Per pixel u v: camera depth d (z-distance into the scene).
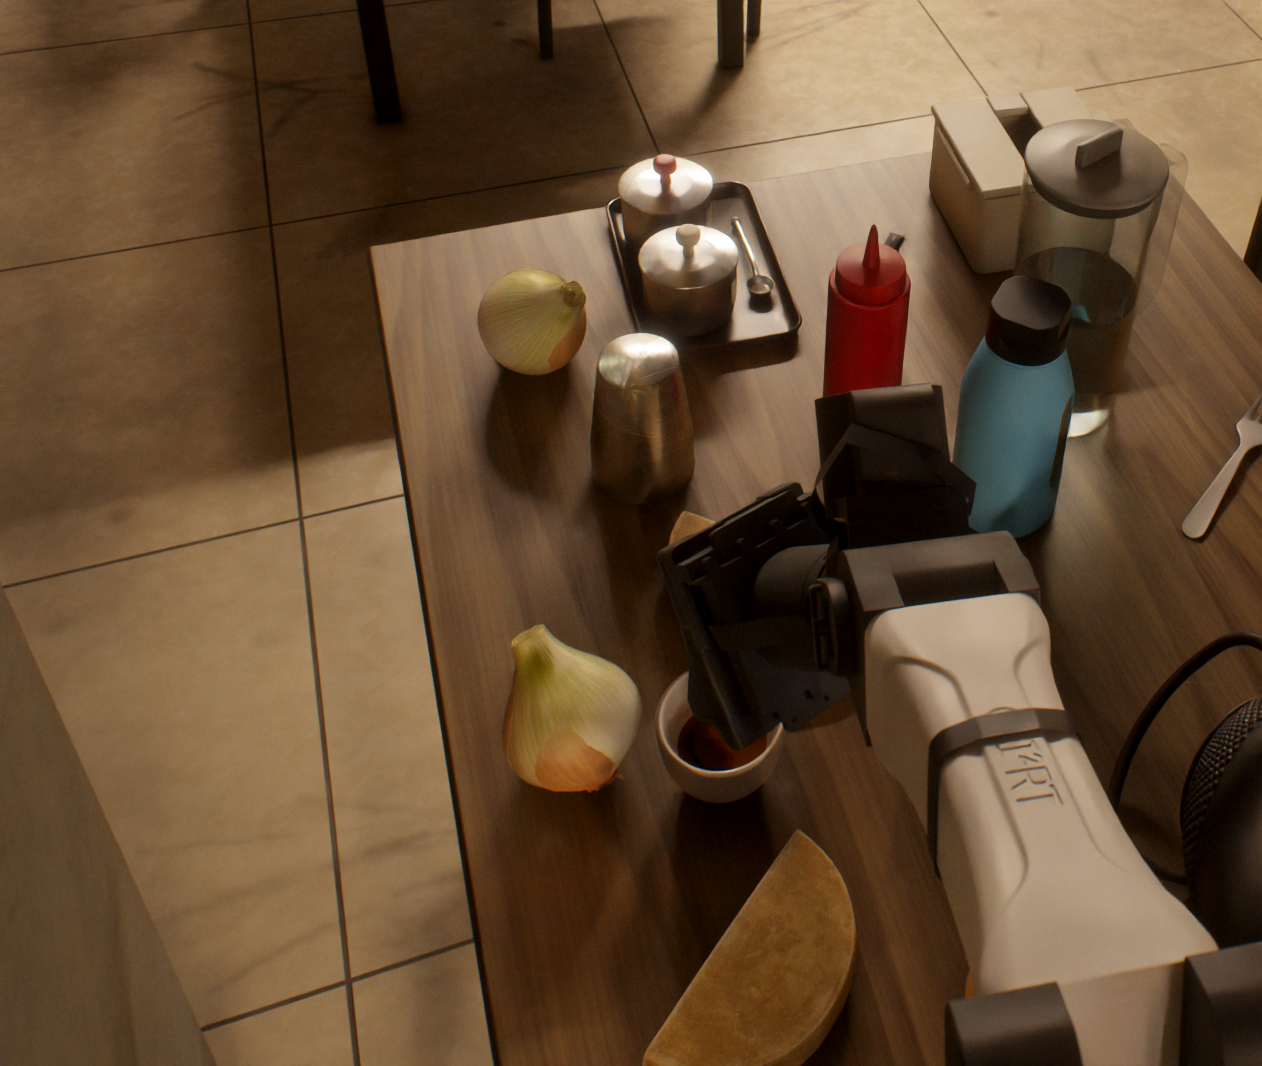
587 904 0.849
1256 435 1.172
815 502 0.681
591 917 0.844
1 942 0.812
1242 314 1.285
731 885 0.864
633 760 0.920
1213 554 1.080
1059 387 1.005
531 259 1.267
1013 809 0.458
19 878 0.863
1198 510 1.107
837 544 0.675
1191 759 0.951
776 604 0.700
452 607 0.995
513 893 0.851
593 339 1.199
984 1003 0.385
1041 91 1.362
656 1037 0.771
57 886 0.935
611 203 1.316
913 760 0.524
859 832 0.895
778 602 0.699
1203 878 0.791
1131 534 1.088
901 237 1.322
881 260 1.030
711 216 1.287
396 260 1.253
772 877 0.839
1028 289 0.998
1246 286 1.314
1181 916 0.418
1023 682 0.520
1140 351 1.239
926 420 0.654
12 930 0.834
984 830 0.453
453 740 0.921
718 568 0.714
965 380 1.026
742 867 0.873
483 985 0.814
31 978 0.852
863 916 0.856
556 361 1.140
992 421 1.007
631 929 0.840
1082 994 0.398
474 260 1.261
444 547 1.031
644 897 0.855
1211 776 0.806
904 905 0.863
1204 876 0.790
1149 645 1.015
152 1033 1.107
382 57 2.512
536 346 1.124
